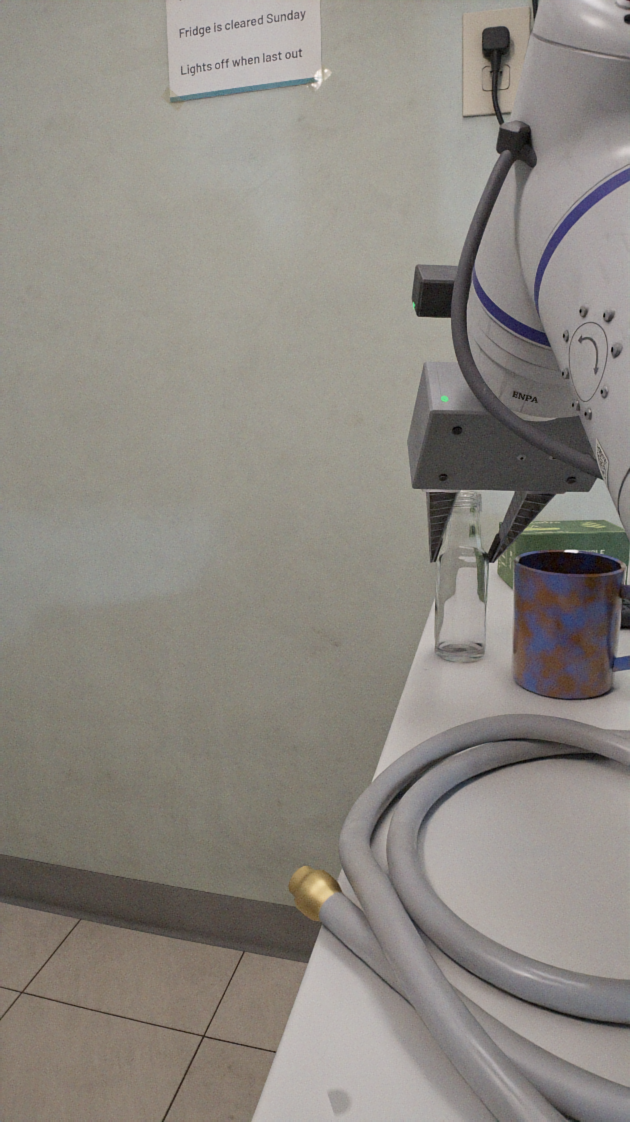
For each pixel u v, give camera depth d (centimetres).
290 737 115.0
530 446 45.3
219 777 120.2
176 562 113.0
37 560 119.5
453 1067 24.0
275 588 109.7
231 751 118.4
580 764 43.8
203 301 102.3
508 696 53.7
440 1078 23.6
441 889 33.2
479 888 33.1
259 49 92.3
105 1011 113.0
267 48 92.1
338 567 106.4
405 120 90.2
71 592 119.2
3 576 122.0
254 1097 98.0
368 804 37.6
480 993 27.2
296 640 110.8
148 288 103.9
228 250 99.8
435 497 52.7
